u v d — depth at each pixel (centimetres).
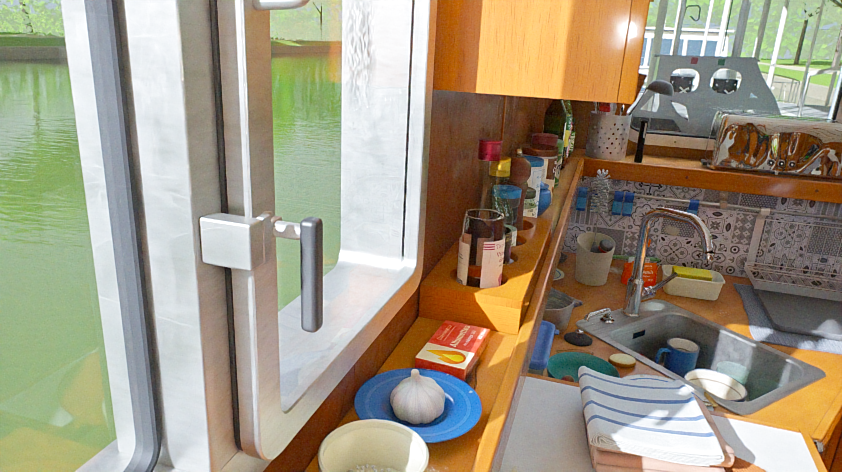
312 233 35.5
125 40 31.5
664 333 170.4
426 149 68.7
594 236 191.3
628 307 164.9
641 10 63.1
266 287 38.4
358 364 64.0
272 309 39.6
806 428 120.2
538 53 67.4
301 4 32.1
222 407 39.0
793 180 182.9
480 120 107.4
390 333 73.4
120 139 32.6
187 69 31.3
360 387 63.7
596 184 188.5
